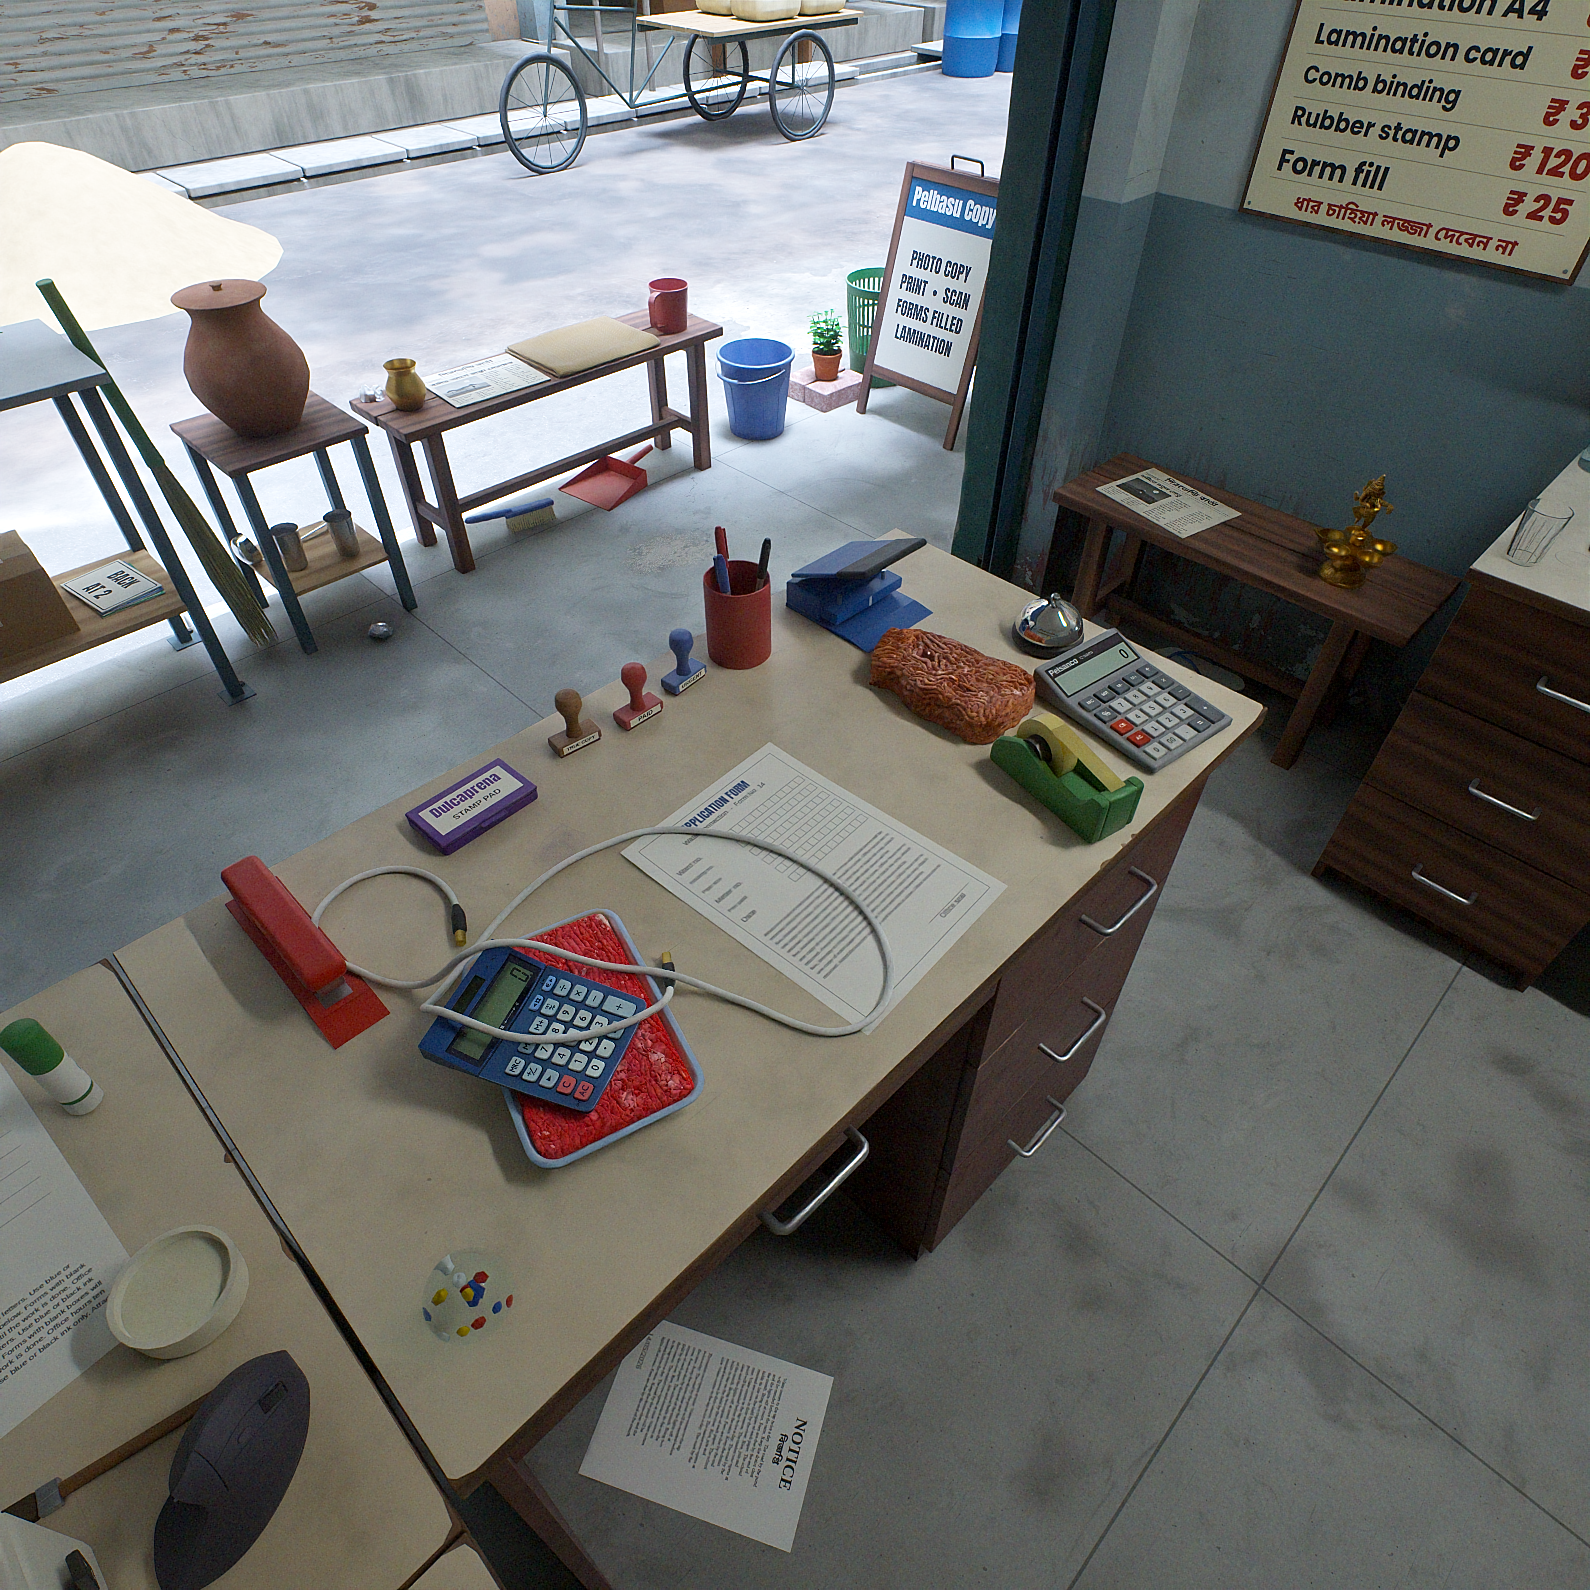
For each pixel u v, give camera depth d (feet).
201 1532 1.790
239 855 6.934
